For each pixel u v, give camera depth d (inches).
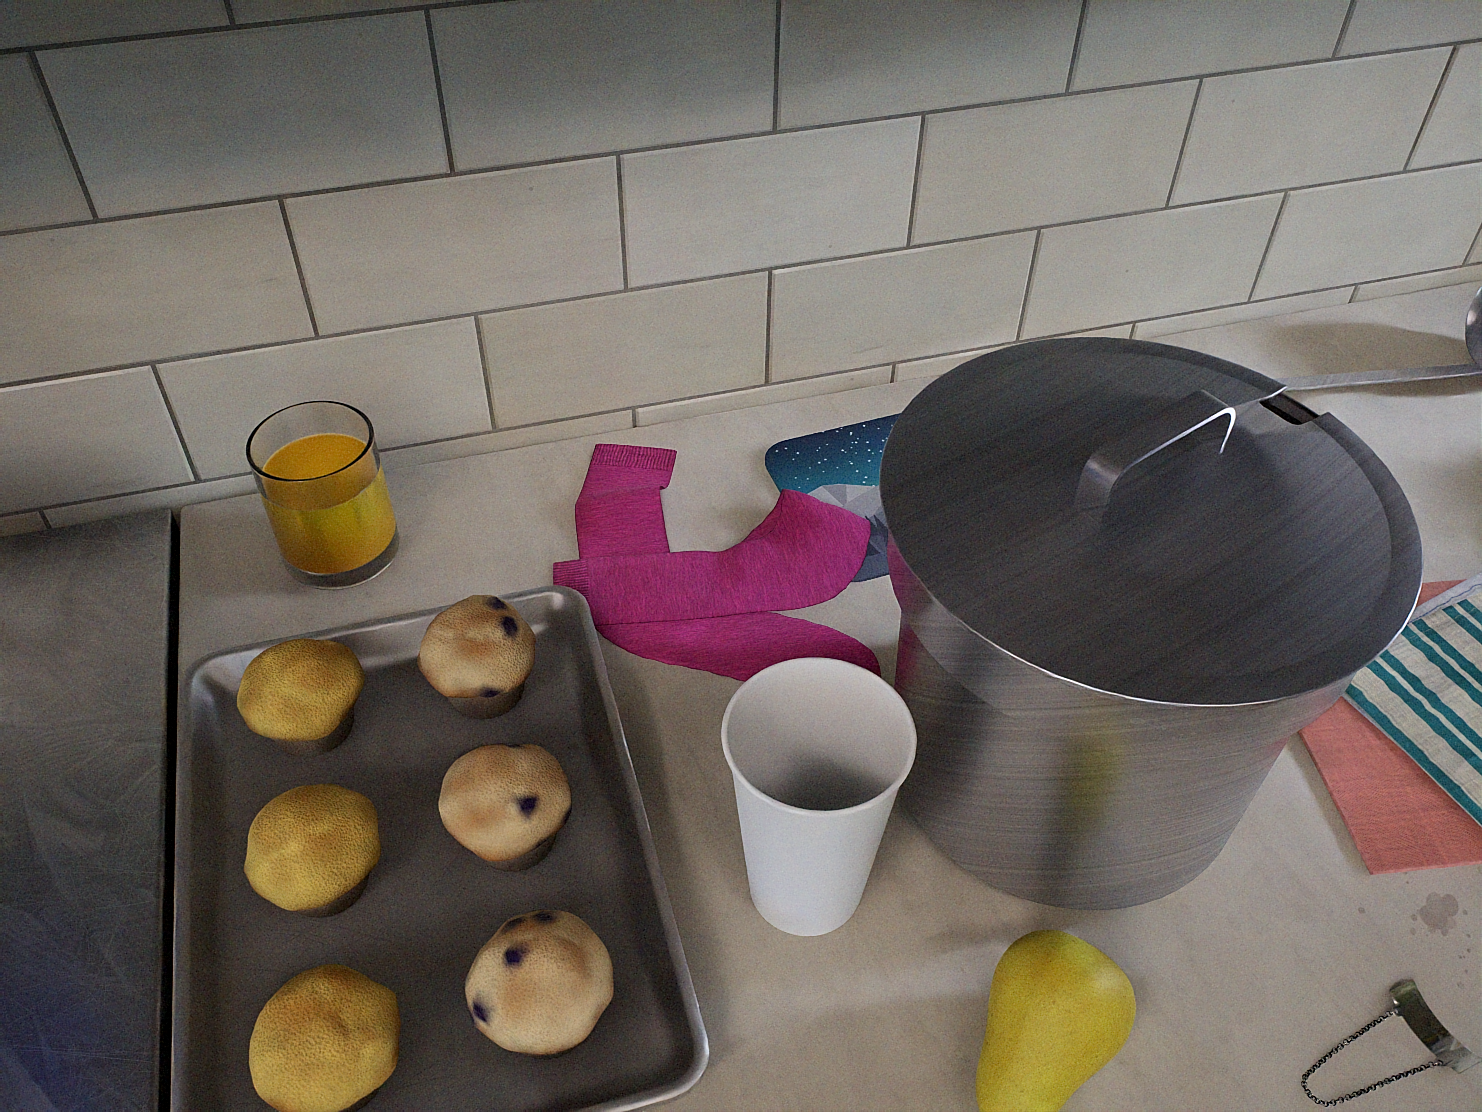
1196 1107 24.46
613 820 28.45
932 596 22.05
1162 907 27.34
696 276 35.06
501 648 29.01
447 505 35.54
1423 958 26.60
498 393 35.94
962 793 25.86
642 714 30.69
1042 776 23.88
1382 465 24.43
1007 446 24.12
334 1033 22.79
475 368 35.18
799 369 38.33
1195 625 21.32
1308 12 34.59
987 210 36.21
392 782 29.23
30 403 32.23
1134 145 36.03
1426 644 32.14
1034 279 38.43
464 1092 24.45
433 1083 24.57
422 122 30.00
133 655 31.76
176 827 28.48
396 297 32.99
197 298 31.51
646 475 36.33
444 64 29.22
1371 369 40.18
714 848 28.20
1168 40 34.00
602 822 28.57
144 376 32.57
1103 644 21.18
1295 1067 25.01
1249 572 21.95
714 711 30.77
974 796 25.59
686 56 30.68
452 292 33.34
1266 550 22.27
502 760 26.58
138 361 32.24
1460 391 39.48
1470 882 27.83
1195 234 38.93
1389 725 30.40
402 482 36.16
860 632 32.53
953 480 23.73
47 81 27.22
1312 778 29.64
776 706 25.47
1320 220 39.96
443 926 26.81
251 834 25.96
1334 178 38.92
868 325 37.89
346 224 31.23
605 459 36.77
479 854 26.42
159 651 31.86
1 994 25.74
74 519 34.98
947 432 24.75
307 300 32.42
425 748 29.89
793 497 34.90
